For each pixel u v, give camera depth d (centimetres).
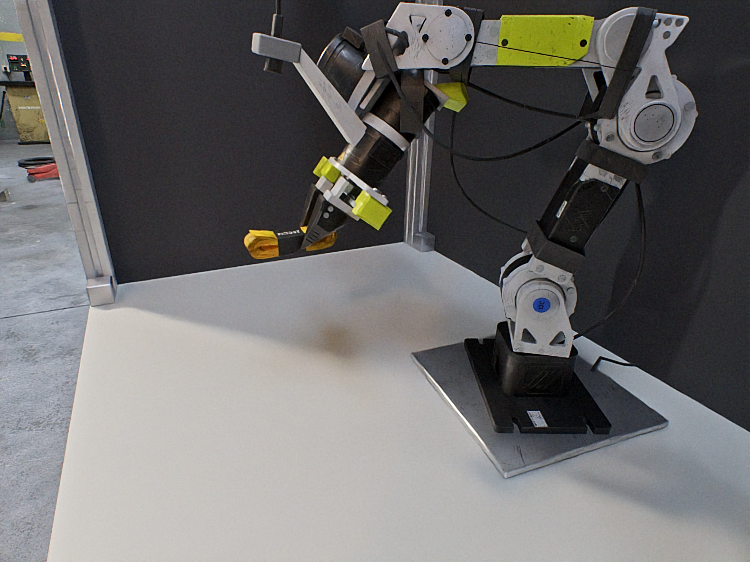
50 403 155.8
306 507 40.5
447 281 87.1
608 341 65.5
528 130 72.5
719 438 49.7
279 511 40.1
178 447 46.7
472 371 58.5
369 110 47.9
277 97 82.7
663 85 38.2
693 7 48.9
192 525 38.6
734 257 49.3
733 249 49.3
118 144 74.3
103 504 40.3
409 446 47.5
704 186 50.8
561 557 36.7
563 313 47.9
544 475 44.4
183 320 70.9
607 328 65.3
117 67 70.4
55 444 138.7
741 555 37.3
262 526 38.7
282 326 69.9
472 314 74.9
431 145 96.7
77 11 65.8
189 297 78.3
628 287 61.2
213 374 58.3
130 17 68.8
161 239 82.8
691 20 49.3
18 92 681.9
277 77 81.5
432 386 57.0
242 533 38.1
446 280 87.6
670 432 50.4
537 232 49.0
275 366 60.2
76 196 71.3
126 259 81.4
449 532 38.6
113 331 67.4
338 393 55.3
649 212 56.9
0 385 164.1
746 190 47.3
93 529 38.1
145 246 82.1
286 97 83.4
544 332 49.2
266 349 63.9
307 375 58.5
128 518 39.1
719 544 38.1
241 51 77.3
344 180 44.6
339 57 43.2
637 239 59.0
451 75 42.6
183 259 86.0
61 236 314.9
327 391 55.6
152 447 46.6
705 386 54.3
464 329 70.3
